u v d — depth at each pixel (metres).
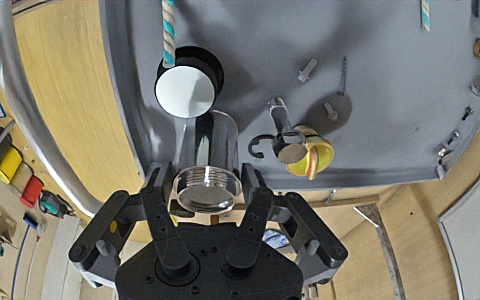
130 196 0.115
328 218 0.503
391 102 0.188
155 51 0.146
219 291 0.063
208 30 0.139
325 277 0.082
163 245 0.072
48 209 1.733
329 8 0.125
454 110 0.193
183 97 0.148
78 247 0.064
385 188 0.457
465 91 0.165
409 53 0.143
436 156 0.276
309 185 0.265
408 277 0.348
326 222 0.523
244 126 0.208
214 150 0.154
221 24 0.136
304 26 0.137
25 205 1.379
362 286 0.535
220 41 0.146
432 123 0.213
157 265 0.071
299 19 0.133
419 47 0.136
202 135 0.165
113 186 1.683
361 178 0.283
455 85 0.161
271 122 0.206
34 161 1.394
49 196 1.757
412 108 0.194
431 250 0.302
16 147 1.246
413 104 0.189
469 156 0.238
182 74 0.135
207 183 0.135
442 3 0.092
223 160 0.150
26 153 1.317
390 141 0.235
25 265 1.176
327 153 0.185
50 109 1.024
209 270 0.072
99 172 1.530
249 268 0.068
